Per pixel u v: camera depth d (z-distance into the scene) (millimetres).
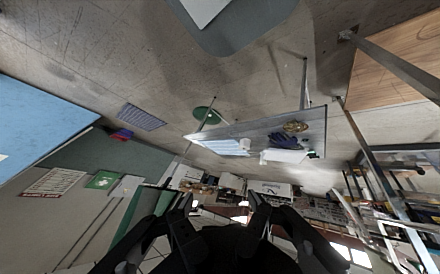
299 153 611
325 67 760
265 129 539
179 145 2996
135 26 737
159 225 96
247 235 73
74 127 1826
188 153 3626
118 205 2638
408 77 297
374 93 681
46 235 1910
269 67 823
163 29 726
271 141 616
